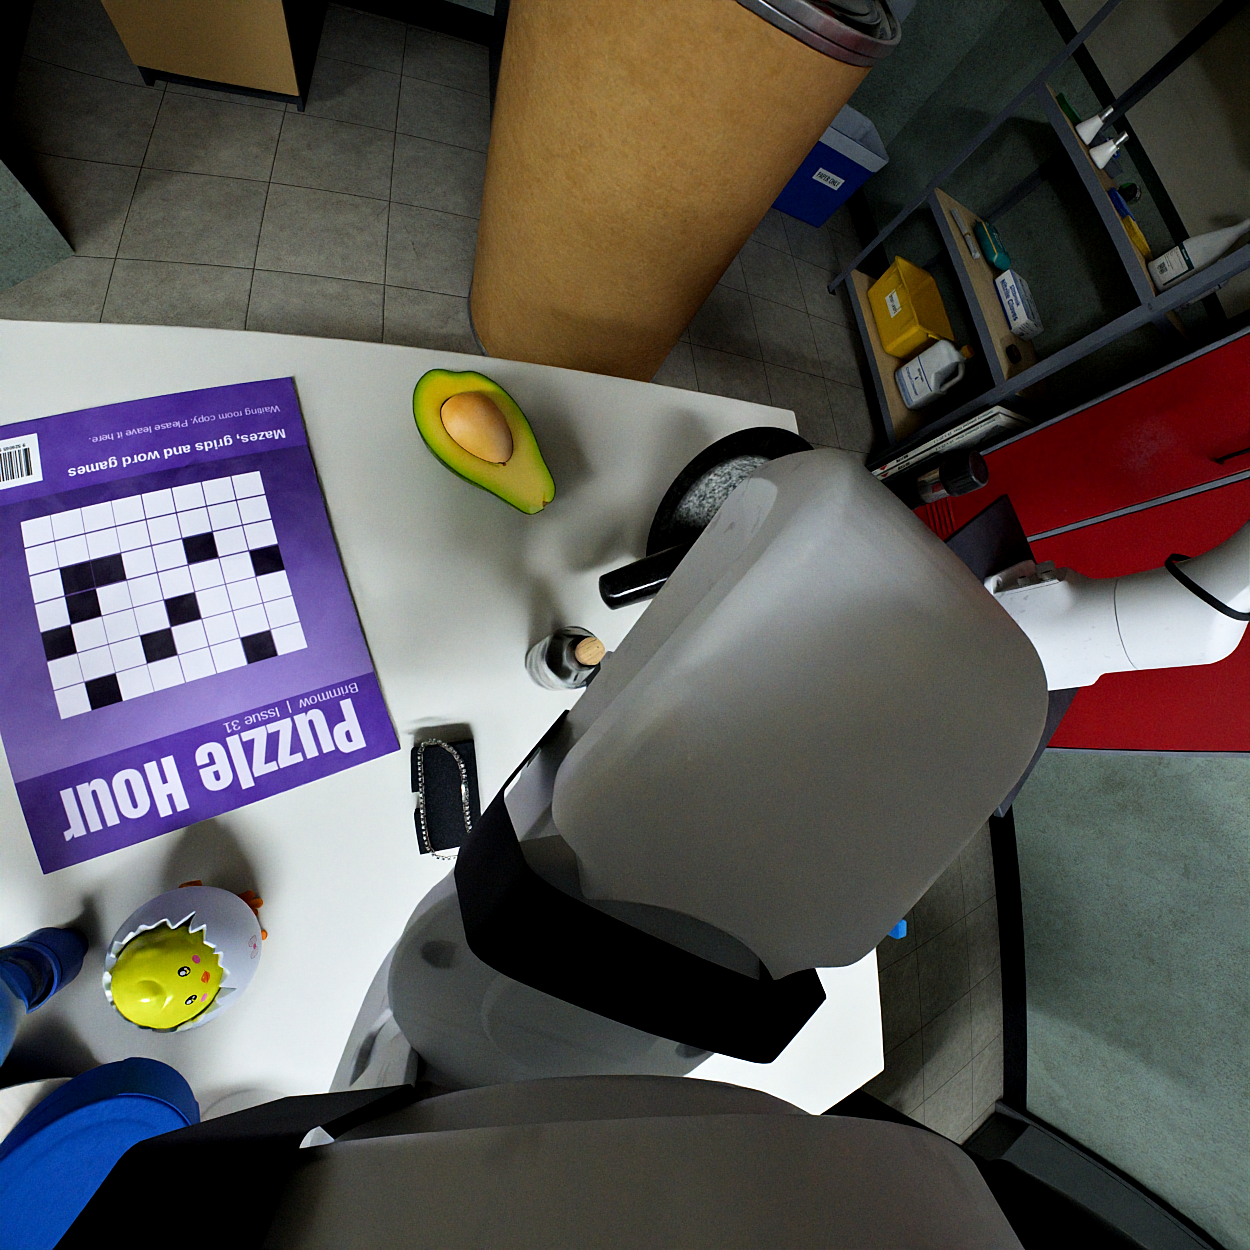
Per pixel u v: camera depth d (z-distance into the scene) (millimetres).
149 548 242
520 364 365
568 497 362
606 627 357
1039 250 1335
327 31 1109
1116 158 1006
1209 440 772
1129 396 901
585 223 714
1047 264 1321
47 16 818
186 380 267
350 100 1105
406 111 1170
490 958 50
